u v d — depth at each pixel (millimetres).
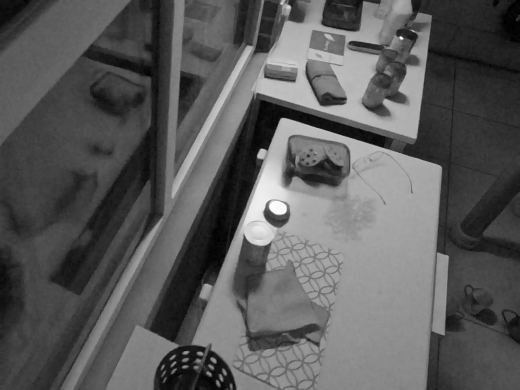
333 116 1669
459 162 2648
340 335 1200
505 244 2298
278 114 2151
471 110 2923
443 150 2711
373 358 1160
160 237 1350
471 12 3059
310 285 1288
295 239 1385
